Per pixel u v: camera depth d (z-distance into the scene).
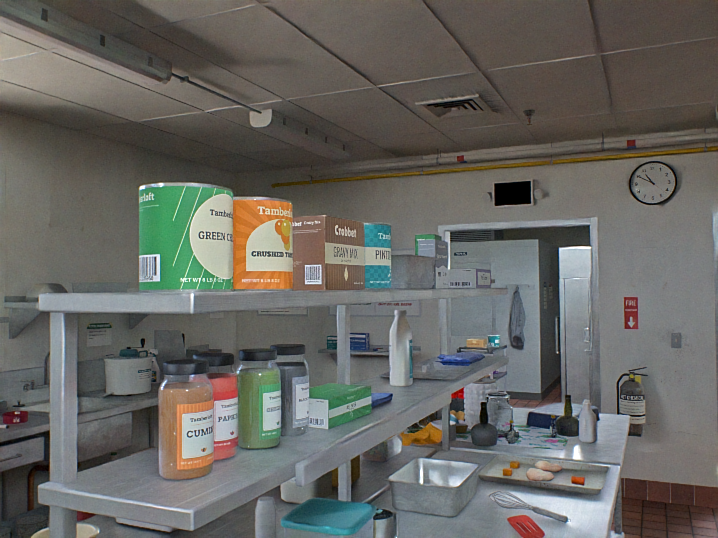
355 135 5.000
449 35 3.030
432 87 3.827
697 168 4.907
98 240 4.965
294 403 1.343
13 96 3.939
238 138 5.088
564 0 2.679
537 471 2.475
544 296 9.873
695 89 3.909
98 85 3.741
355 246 1.609
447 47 3.191
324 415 1.418
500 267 9.670
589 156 5.225
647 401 5.014
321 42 3.116
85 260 4.848
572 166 5.276
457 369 2.353
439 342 5.702
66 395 1.041
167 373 1.056
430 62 3.402
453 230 5.704
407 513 2.131
